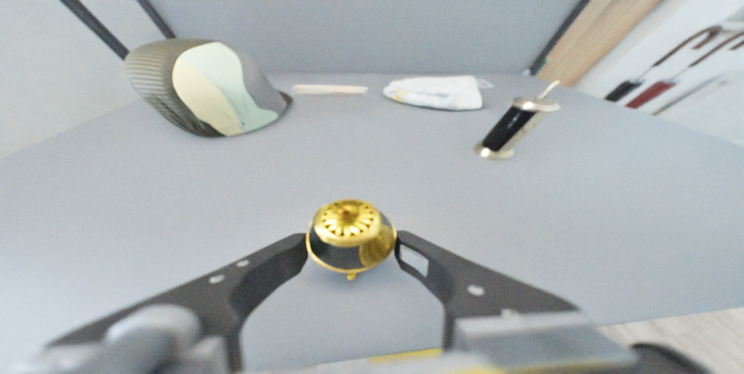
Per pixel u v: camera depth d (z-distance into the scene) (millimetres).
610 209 212
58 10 861
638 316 136
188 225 182
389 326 128
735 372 582
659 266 164
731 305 143
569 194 228
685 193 235
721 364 595
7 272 147
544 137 336
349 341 121
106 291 139
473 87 421
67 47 878
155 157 262
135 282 144
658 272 160
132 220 185
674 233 190
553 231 188
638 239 184
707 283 154
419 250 97
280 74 616
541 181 245
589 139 335
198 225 183
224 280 68
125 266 152
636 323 670
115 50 364
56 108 827
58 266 151
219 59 246
